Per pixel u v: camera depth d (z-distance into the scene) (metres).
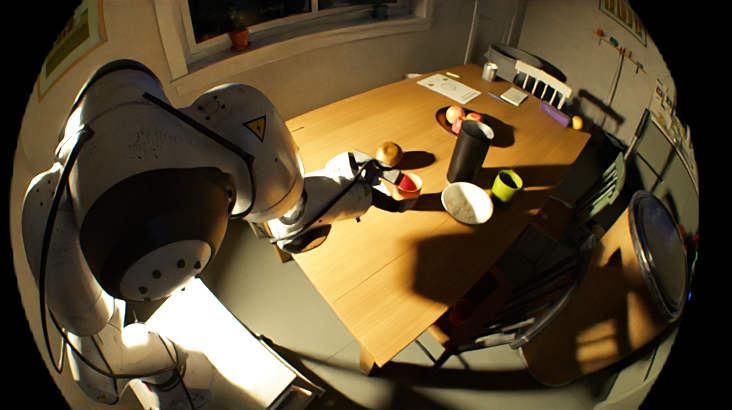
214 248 0.167
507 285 0.948
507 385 1.069
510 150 0.993
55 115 0.627
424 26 1.732
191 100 1.162
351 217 0.535
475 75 1.459
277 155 0.240
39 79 0.363
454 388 1.092
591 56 1.964
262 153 0.221
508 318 0.716
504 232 0.745
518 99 1.284
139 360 0.309
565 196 1.248
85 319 0.166
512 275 1.462
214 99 0.200
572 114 2.597
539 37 2.413
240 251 1.566
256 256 1.548
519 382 1.068
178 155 0.149
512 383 1.071
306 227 0.440
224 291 1.401
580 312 0.787
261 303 1.370
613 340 0.605
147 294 0.131
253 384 0.529
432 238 0.735
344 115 1.109
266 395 0.515
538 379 1.049
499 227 0.757
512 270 1.483
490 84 1.391
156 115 0.150
